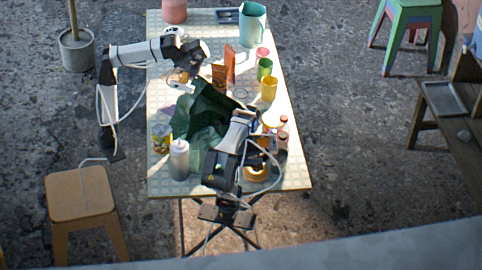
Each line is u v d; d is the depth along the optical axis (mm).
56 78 3789
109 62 2133
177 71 2810
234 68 2691
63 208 2483
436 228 499
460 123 2967
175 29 3004
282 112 2623
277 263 481
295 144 2472
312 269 478
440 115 2987
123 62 2163
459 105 3070
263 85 2630
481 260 483
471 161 2758
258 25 2896
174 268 479
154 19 3135
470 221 502
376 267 480
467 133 2871
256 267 479
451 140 2869
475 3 3520
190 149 2384
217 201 2113
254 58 2830
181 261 484
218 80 2591
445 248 487
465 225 500
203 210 2167
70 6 3674
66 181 2604
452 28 3825
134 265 481
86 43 3809
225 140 1916
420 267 480
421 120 3303
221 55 2923
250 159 2147
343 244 492
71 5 3669
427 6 3723
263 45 3001
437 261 482
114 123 2240
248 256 487
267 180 2311
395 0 3789
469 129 2946
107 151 2375
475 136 2894
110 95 2245
